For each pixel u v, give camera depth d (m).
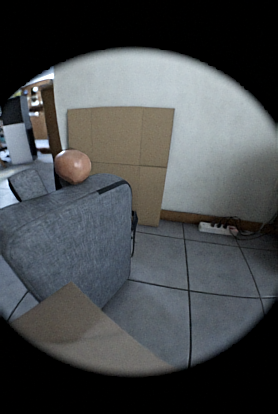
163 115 0.639
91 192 0.287
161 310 0.494
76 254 0.285
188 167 0.757
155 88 0.594
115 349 0.119
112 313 0.482
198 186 0.801
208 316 0.469
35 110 4.758
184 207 0.889
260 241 0.792
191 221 0.919
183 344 0.398
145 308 0.500
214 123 0.620
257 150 0.632
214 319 0.459
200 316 0.471
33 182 0.282
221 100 0.561
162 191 0.790
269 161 0.642
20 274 0.207
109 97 0.650
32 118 4.548
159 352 0.382
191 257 0.700
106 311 0.487
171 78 0.558
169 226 0.901
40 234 0.212
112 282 0.462
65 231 0.249
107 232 0.344
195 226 0.907
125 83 0.604
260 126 0.572
